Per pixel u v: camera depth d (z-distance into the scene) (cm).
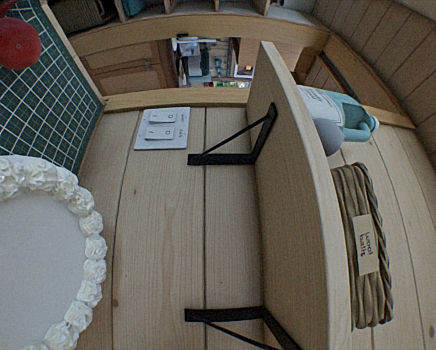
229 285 22.7
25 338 6.0
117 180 29.9
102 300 20.3
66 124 24.5
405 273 20.7
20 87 13.9
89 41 72.2
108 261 23.4
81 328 10.6
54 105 20.9
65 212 13.8
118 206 28.2
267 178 23.7
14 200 8.0
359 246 11.8
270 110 20.1
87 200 15.6
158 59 108.9
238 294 22.1
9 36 8.3
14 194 7.3
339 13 64.2
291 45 94.3
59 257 11.9
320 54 89.3
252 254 24.8
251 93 31.2
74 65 23.8
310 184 12.4
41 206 10.7
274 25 72.6
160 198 28.6
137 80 125.6
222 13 69.8
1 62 9.2
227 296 21.9
